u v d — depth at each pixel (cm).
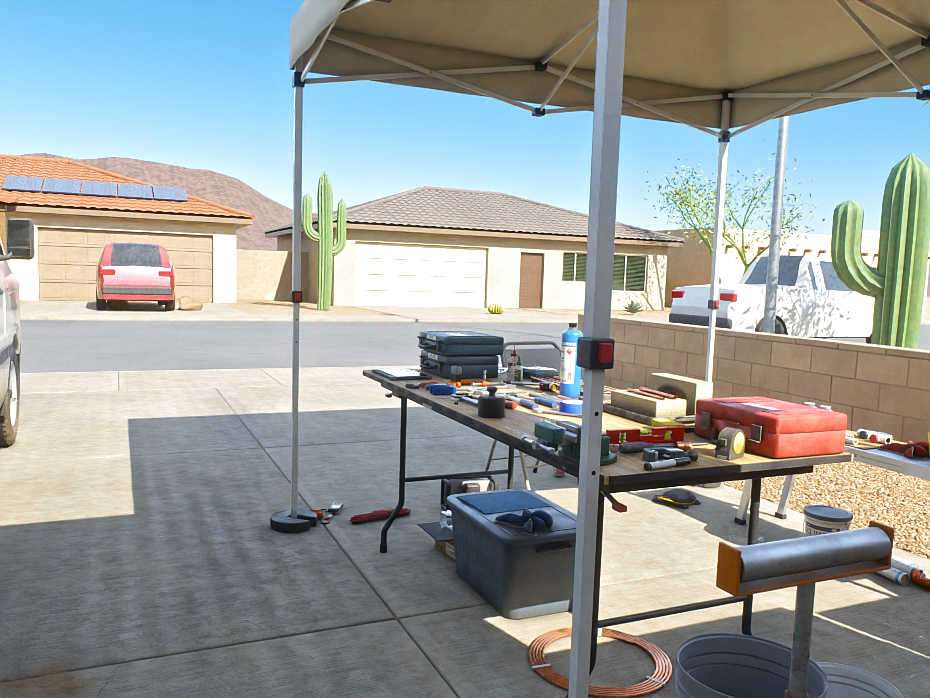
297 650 237.2
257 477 431.5
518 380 307.4
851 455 197.0
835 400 580.5
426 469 461.4
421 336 331.1
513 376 314.5
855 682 189.3
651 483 180.0
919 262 750.4
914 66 330.4
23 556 305.2
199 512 366.9
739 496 425.2
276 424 580.0
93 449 483.7
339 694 213.3
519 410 245.3
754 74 401.0
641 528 364.8
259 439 527.4
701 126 420.7
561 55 375.3
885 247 767.4
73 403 638.7
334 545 328.8
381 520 363.9
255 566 302.8
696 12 360.4
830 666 191.4
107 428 546.5
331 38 335.1
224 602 269.4
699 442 205.3
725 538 354.4
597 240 124.4
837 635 259.5
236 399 683.9
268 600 272.2
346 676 222.9
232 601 270.4
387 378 309.2
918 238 749.4
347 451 500.8
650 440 201.6
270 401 679.4
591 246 126.0
